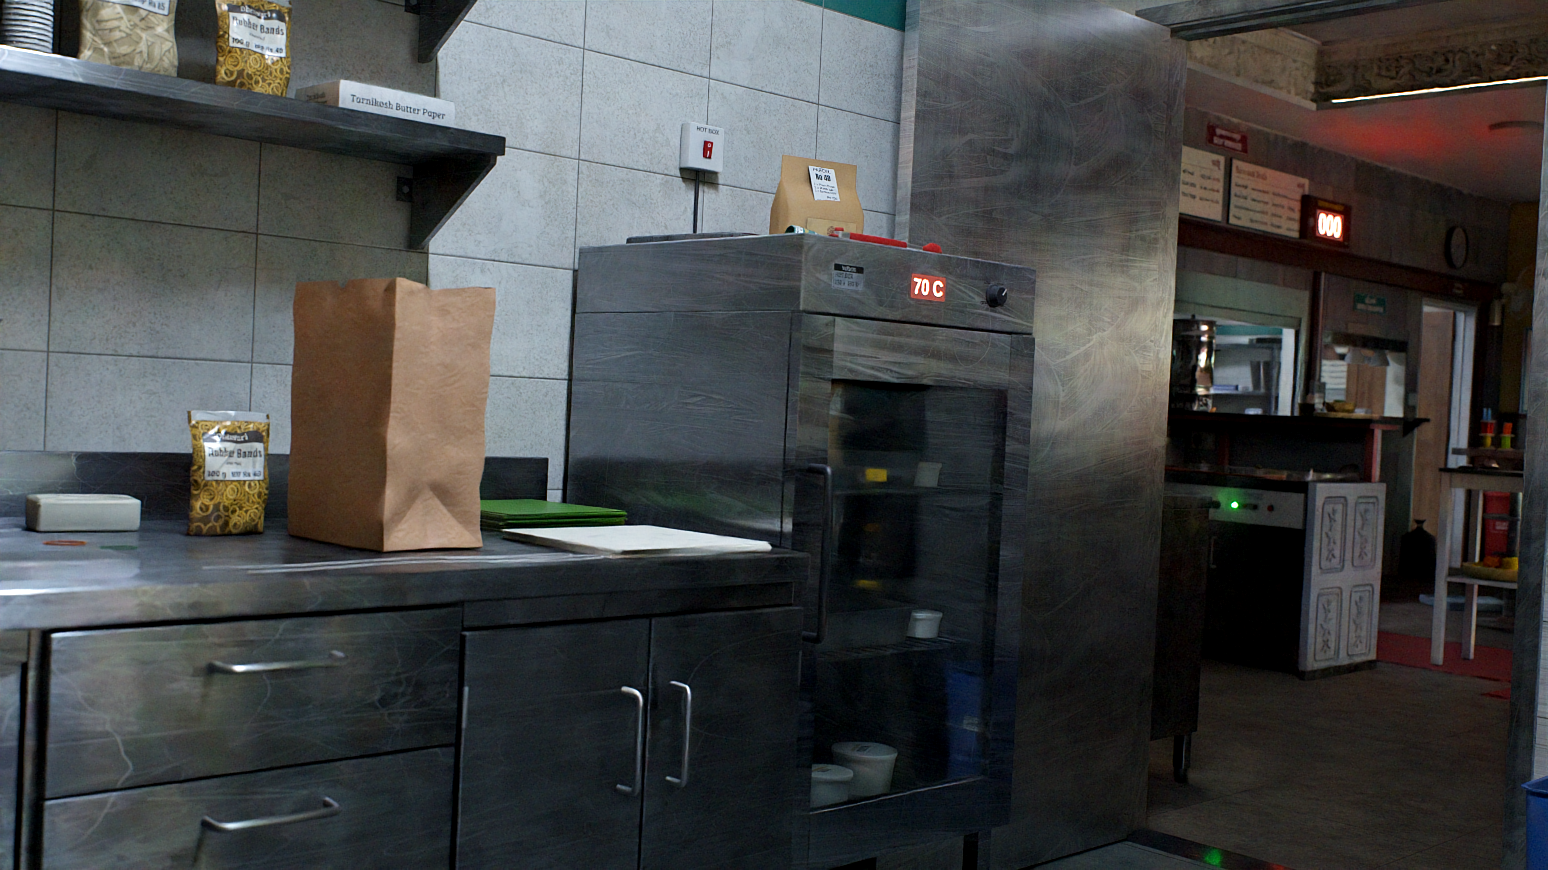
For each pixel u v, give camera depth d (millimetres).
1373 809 4394
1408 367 11616
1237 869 3738
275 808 1706
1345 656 6774
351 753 1766
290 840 1720
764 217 3114
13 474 2140
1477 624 8634
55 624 1535
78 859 1563
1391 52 9052
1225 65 8698
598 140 2822
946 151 3314
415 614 1814
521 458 2715
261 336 2400
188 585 1625
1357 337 11045
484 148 2364
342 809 1762
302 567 1801
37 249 2169
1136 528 3896
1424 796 4582
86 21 2066
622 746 2036
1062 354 3641
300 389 2139
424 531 2046
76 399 2215
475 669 1874
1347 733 5466
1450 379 12496
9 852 1540
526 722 1930
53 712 1539
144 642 1597
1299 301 10380
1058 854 3731
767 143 3110
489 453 2695
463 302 2060
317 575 1735
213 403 2353
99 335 2232
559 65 2756
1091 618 3778
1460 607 9367
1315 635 6591
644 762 2067
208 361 2344
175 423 2314
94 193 2218
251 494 2125
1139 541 3908
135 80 2001
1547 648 3210
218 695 1655
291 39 2410
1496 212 12572
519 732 1923
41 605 1525
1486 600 9626
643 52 2883
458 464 2064
